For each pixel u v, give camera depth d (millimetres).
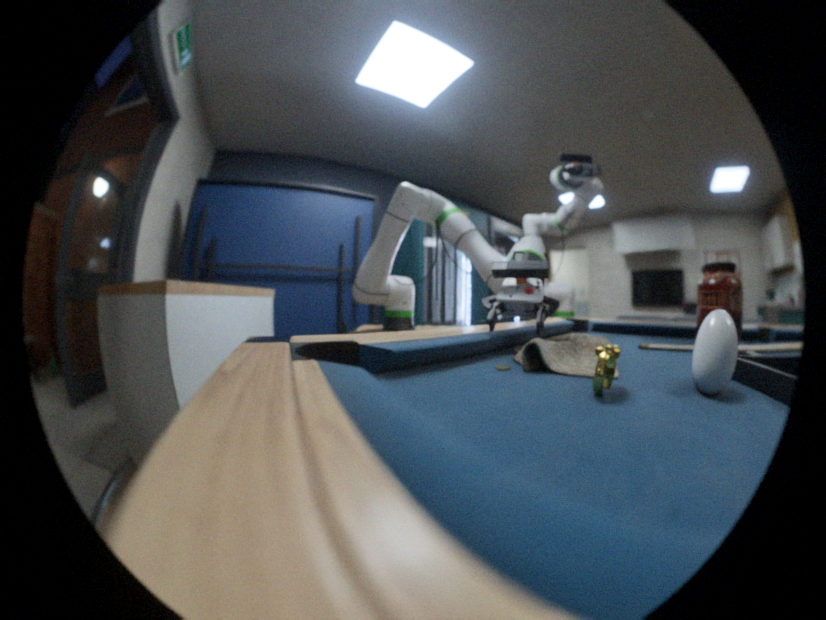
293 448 73
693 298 1722
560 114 1176
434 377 296
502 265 455
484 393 235
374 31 644
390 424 106
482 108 1341
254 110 1107
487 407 200
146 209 611
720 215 980
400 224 774
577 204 781
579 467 91
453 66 919
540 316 366
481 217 2210
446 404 212
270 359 196
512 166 2163
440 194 2944
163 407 333
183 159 868
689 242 1553
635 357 289
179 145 735
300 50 681
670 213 1912
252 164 1670
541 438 134
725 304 153
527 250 514
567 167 530
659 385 157
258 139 1499
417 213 797
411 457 78
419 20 571
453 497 55
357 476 62
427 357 337
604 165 1634
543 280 480
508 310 465
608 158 1491
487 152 1972
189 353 421
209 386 108
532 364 311
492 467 70
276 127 1410
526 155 1898
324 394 133
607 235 3214
